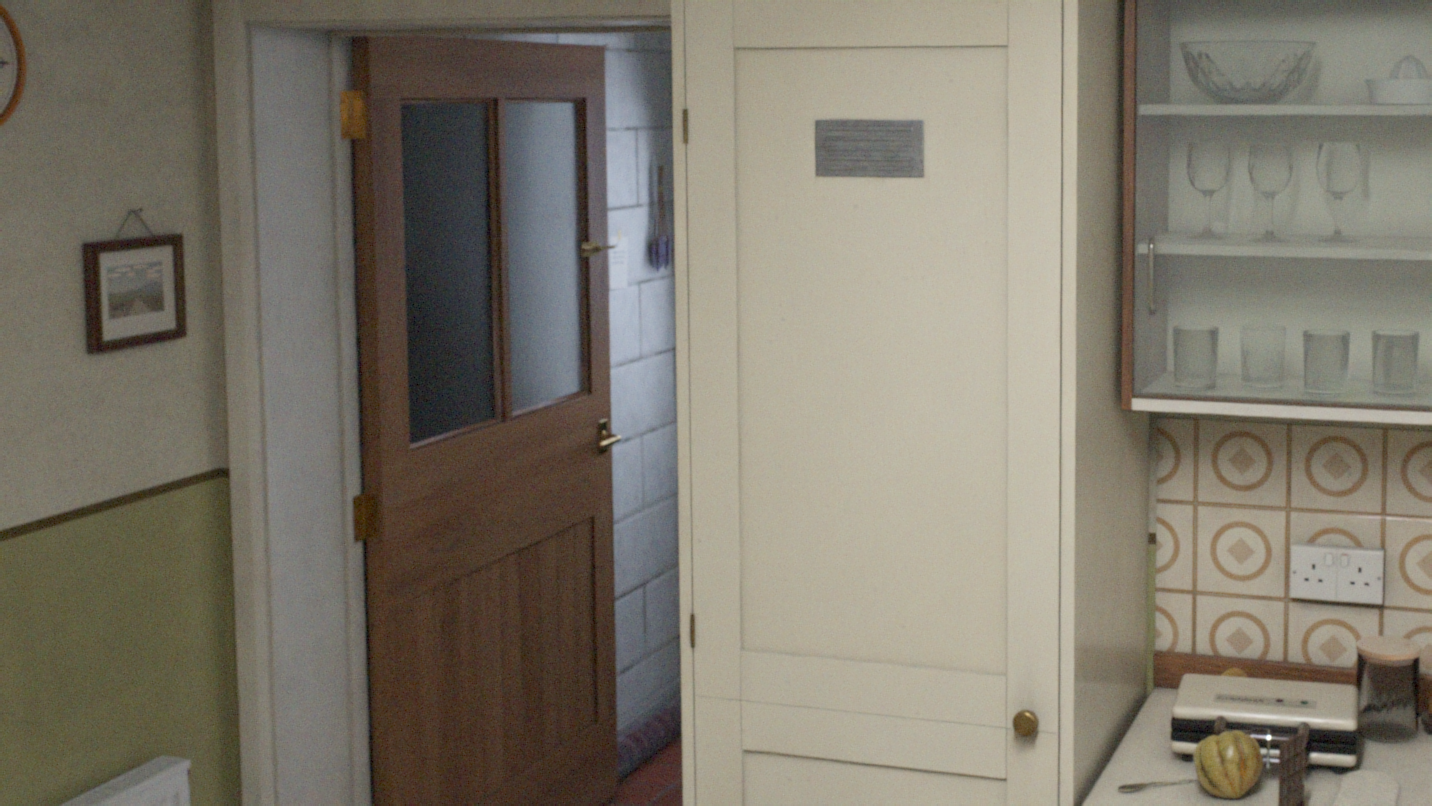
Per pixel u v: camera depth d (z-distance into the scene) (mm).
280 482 3632
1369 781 2642
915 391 2595
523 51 4381
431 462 4053
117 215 3343
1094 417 2638
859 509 2636
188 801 3431
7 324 3105
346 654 3854
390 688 3927
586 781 4781
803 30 2588
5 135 3090
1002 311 2546
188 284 3527
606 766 4886
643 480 5406
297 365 3673
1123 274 2747
